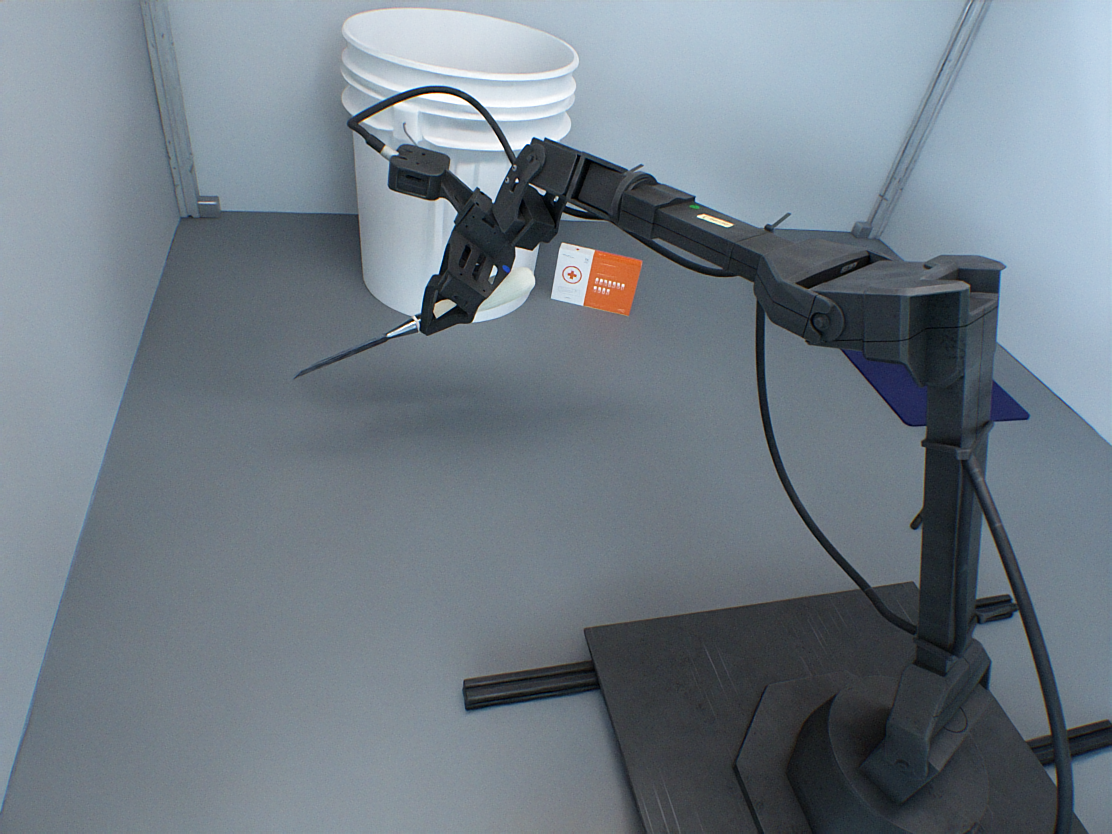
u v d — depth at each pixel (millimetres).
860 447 968
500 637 663
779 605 709
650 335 1097
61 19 668
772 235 486
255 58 1046
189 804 515
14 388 552
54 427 625
